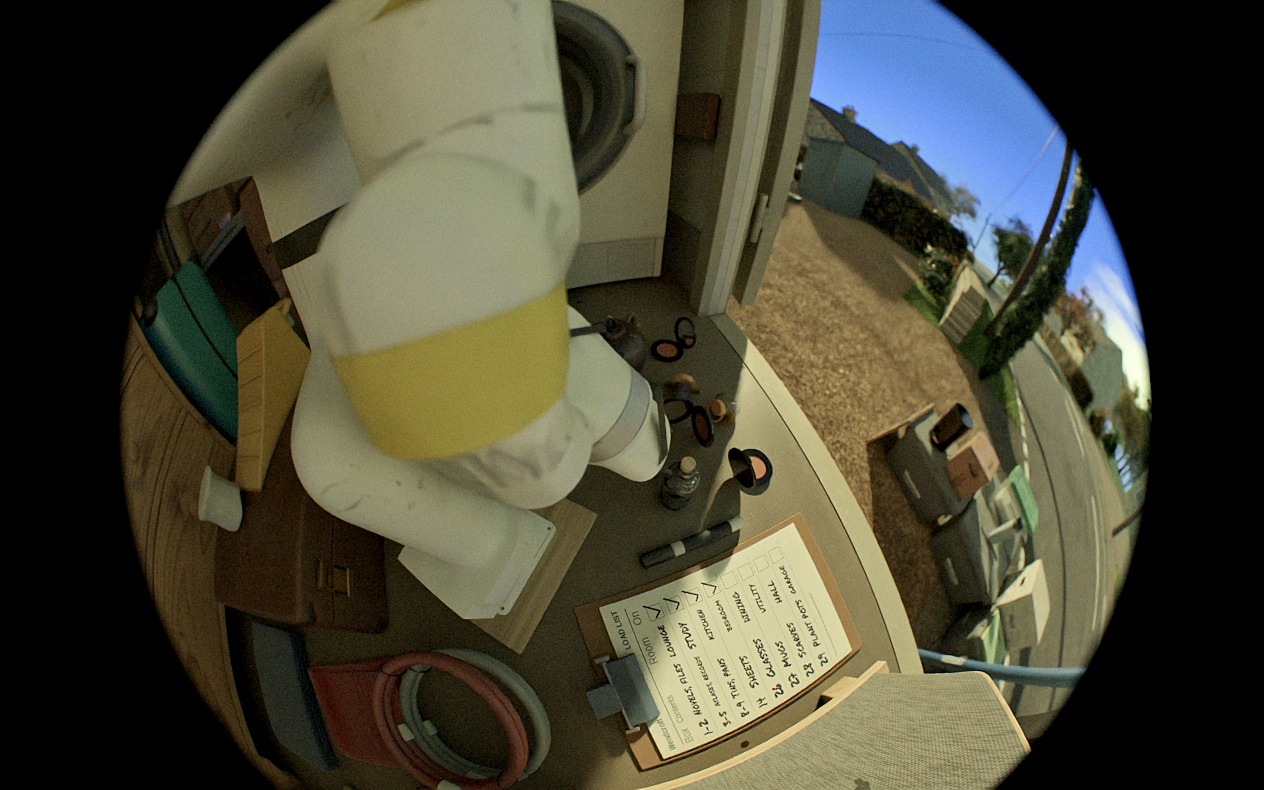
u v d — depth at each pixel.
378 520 0.123
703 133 0.323
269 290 0.386
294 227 0.070
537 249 0.066
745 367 0.521
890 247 4.791
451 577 0.229
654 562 0.316
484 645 0.255
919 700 0.092
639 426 0.194
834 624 0.266
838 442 1.479
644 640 0.270
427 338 0.052
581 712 0.219
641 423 0.195
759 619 0.281
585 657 0.260
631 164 0.427
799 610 0.283
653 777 0.166
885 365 1.933
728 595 0.300
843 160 4.420
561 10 0.121
